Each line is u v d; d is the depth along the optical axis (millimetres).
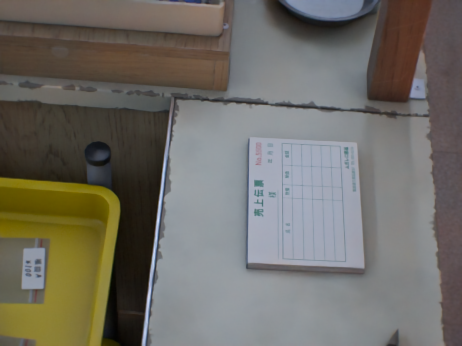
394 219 936
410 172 968
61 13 971
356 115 1004
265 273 897
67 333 986
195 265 898
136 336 1357
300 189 940
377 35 975
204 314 871
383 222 934
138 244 1208
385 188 956
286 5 1051
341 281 896
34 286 1011
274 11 1080
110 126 1062
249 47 1049
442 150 2015
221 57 981
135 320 1321
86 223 1058
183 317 868
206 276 892
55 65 1000
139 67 996
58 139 1081
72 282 1018
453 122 2057
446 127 2049
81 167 1112
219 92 1013
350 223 922
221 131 985
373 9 1089
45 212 1056
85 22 978
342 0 1091
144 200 1148
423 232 930
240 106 1004
